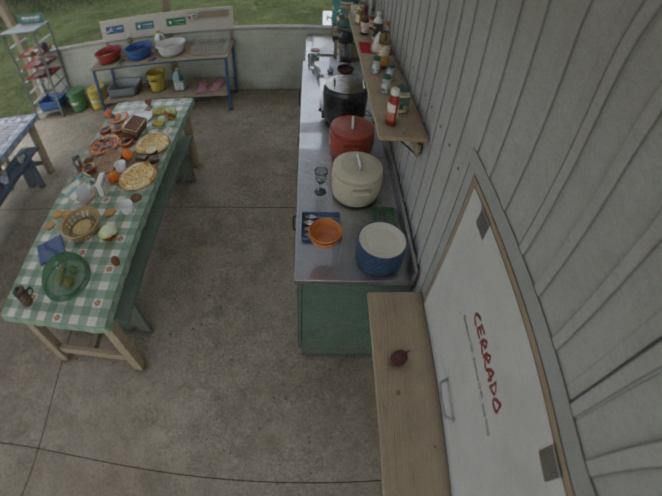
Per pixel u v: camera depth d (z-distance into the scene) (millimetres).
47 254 2187
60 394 2313
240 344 2695
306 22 7119
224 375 2536
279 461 2175
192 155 3825
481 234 1224
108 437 2166
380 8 2819
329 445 2254
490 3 1037
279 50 4636
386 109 1913
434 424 1469
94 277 2108
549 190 837
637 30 501
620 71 550
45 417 2184
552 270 812
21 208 3515
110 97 4581
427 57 1733
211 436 2253
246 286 3017
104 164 2789
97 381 2419
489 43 1089
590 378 642
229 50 4248
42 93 4664
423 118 1851
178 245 3260
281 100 4873
